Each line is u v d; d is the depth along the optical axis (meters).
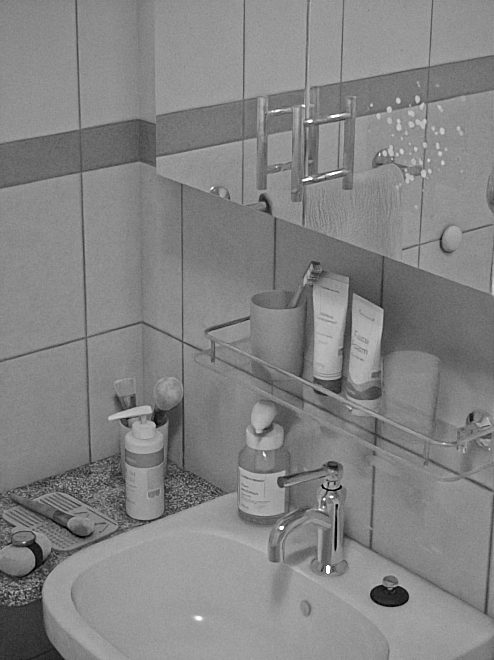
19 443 2.212
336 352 1.862
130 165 2.196
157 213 2.199
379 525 1.975
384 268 1.856
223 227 2.086
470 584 1.867
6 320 2.134
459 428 1.771
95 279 2.215
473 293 1.750
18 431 2.204
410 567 1.947
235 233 2.068
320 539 1.923
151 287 2.254
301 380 1.841
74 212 2.156
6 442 2.196
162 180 2.171
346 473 2.003
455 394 1.811
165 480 2.255
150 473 2.114
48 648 2.364
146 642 2.013
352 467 1.989
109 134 2.156
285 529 1.861
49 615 1.851
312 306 1.978
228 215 2.071
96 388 2.275
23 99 2.048
